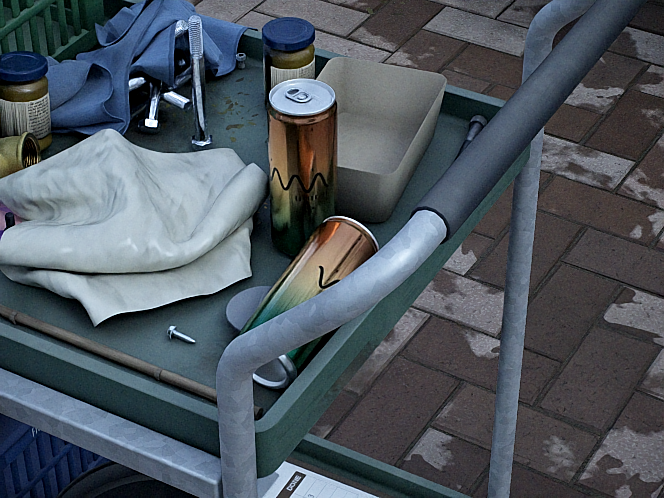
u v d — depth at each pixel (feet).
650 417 7.239
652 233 8.369
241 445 3.564
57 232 4.138
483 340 7.675
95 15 5.176
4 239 4.109
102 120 4.706
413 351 7.614
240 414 3.506
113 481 5.342
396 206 4.531
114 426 3.825
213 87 5.059
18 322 4.104
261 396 3.890
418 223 3.196
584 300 7.920
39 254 4.100
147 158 4.535
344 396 7.356
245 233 4.336
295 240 4.279
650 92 9.518
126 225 4.154
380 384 7.420
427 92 4.772
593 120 9.254
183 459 3.734
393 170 4.671
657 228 8.406
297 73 4.795
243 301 4.111
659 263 8.155
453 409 7.284
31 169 4.407
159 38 4.755
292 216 4.232
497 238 8.357
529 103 3.547
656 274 8.082
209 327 4.102
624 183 8.738
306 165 4.125
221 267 4.236
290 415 3.735
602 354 7.591
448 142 4.797
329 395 3.921
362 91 4.845
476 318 7.811
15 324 4.115
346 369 3.964
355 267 3.993
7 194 4.386
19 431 5.507
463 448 7.076
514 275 5.180
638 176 8.792
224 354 3.425
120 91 4.714
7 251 4.101
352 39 10.052
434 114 4.666
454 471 6.962
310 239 4.041
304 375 3.804
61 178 4.326
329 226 4.046
